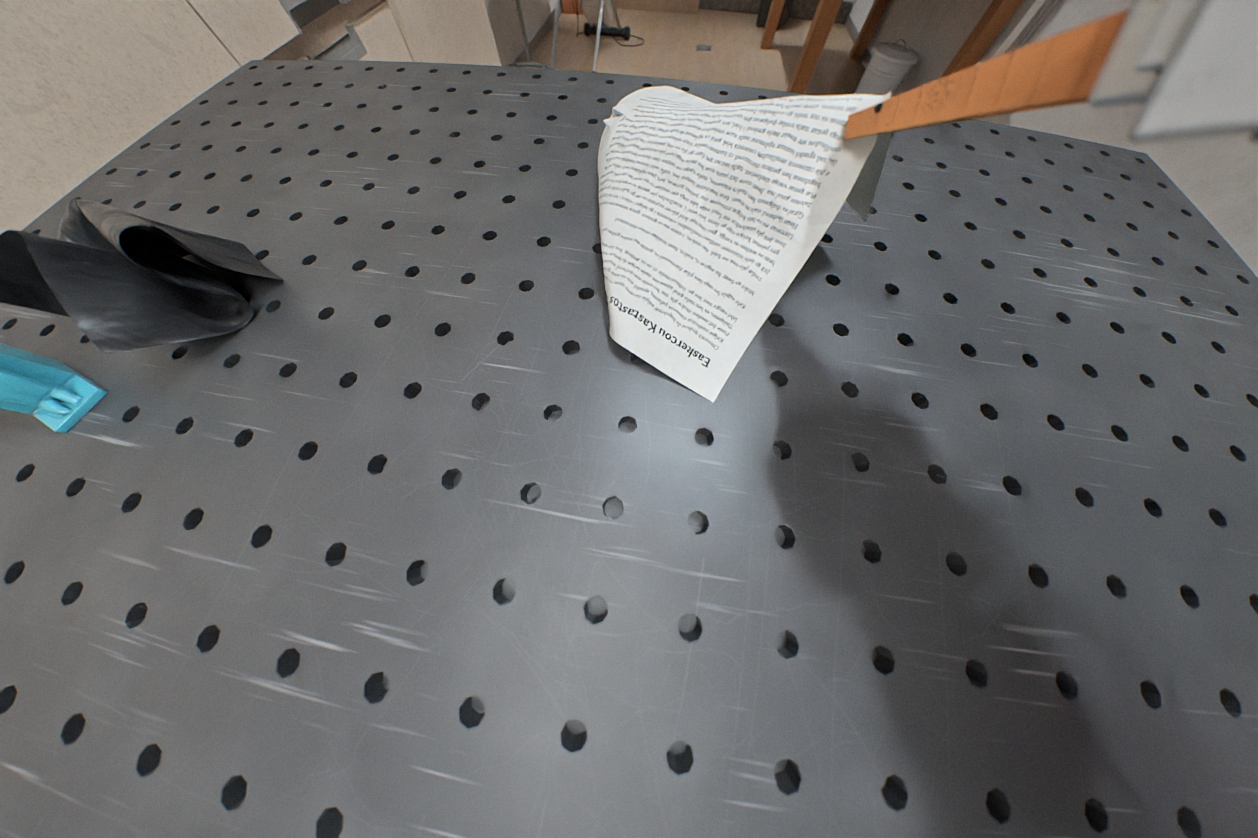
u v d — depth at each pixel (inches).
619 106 8.66
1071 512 6.39
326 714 4.96
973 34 51.34
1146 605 5.65
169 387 7.41
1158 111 1.99
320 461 6.70
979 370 7.83
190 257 9.28
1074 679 5.19
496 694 5.13
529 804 4.58
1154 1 2.15
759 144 6.43
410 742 4.85
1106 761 4.70
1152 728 4.86
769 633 5.53
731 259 7.17
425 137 11.95
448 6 32.53
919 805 4.56
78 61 12.07
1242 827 4.27
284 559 5.90
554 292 8.70
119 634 5.30
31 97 11.15
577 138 11.92
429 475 6.62
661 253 7.38
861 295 8.80
